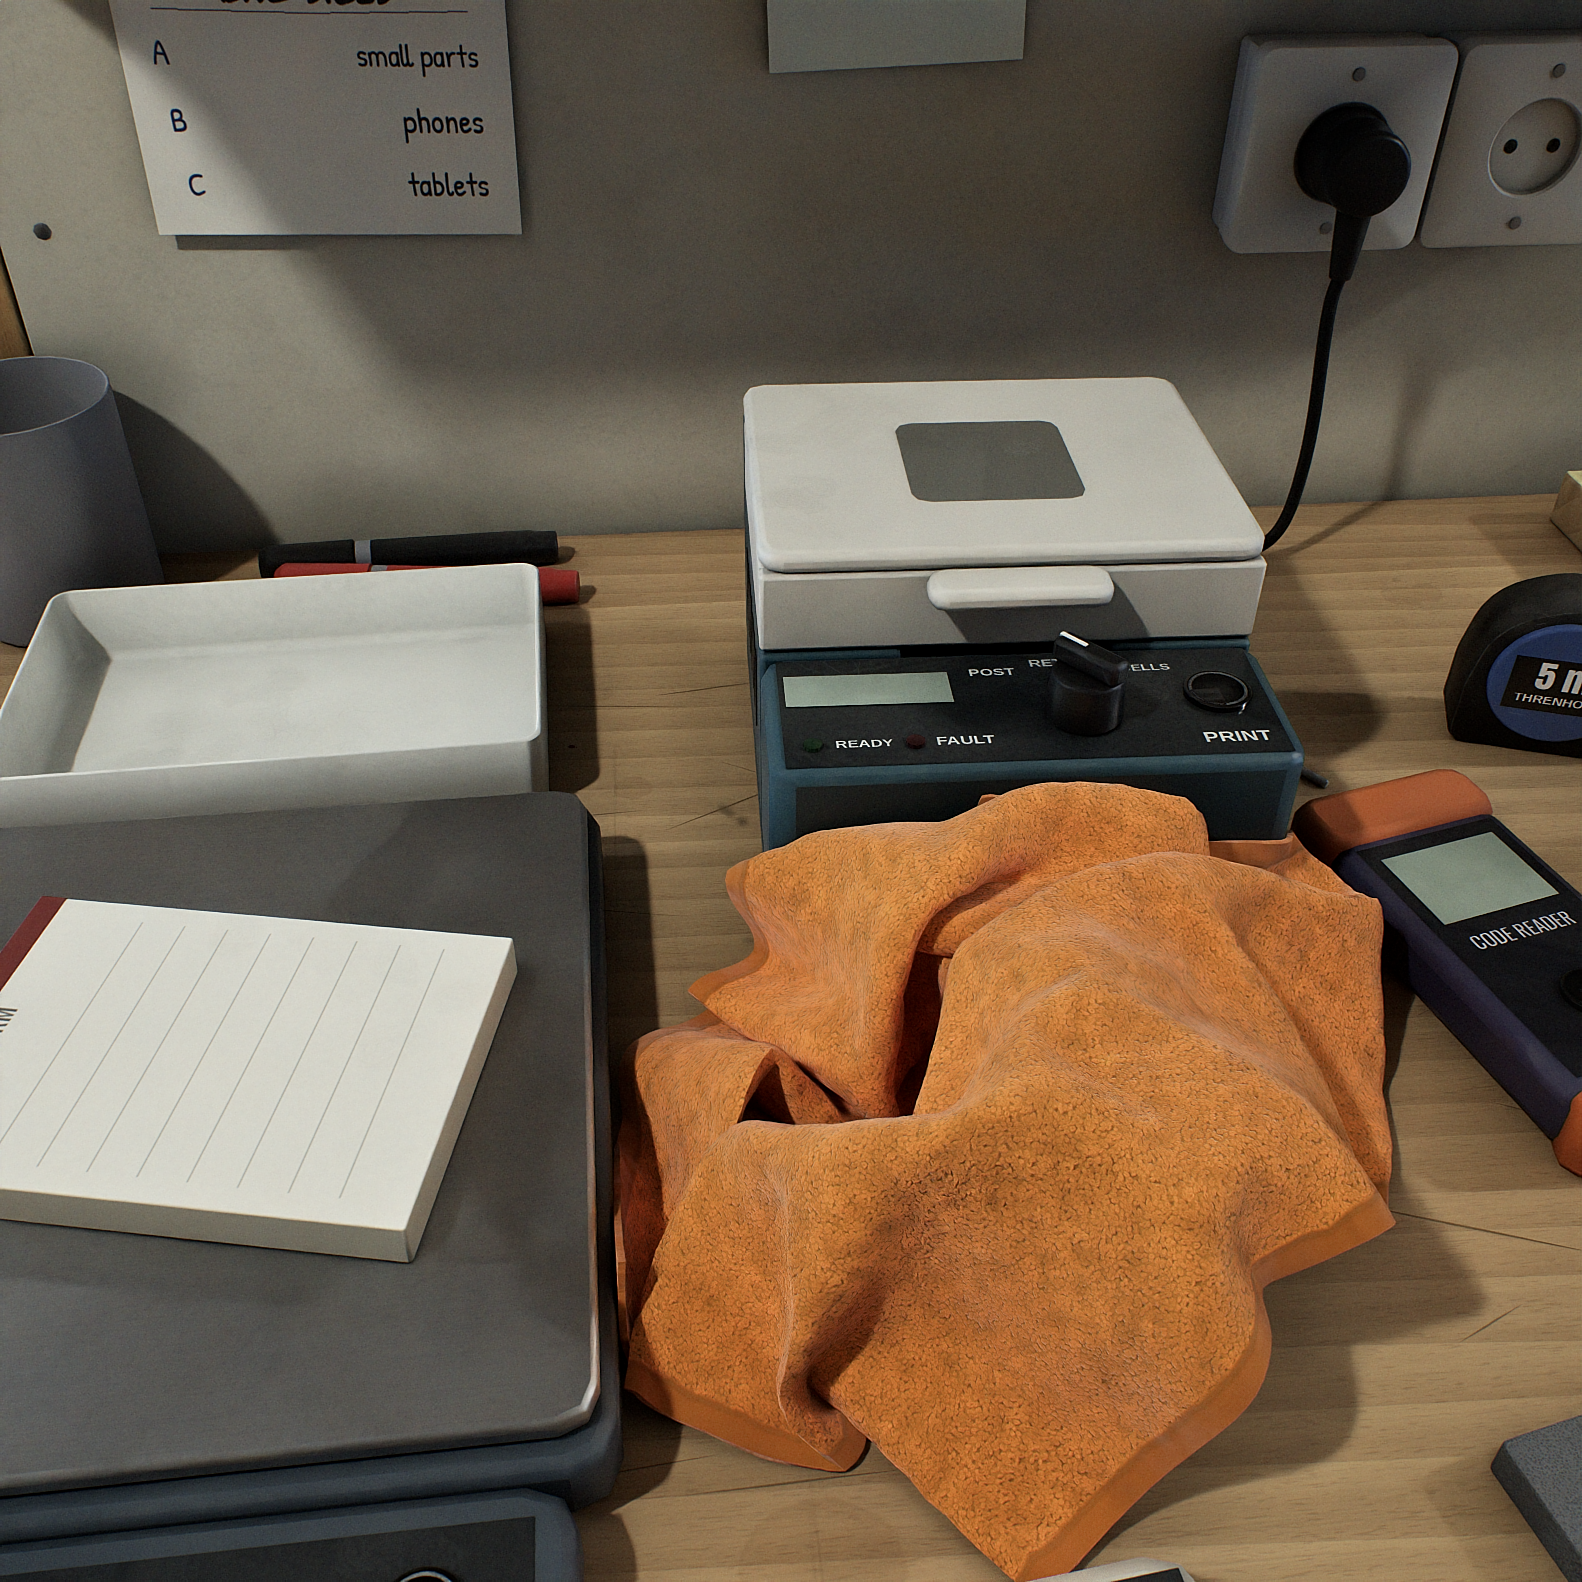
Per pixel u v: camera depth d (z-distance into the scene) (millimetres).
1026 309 723
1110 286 720
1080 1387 373
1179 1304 351
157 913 477
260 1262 397
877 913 448
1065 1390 376
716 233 687
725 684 664
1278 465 786
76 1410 365
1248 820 497
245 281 679
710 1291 409
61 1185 398
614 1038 506
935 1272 385
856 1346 396
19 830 529
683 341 715
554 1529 356
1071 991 389
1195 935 442
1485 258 730
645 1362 402
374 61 625
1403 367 760
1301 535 768
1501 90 647
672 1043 477
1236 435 774
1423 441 786
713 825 590
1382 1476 392
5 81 621
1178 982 419
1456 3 659
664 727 639
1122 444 567
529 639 686
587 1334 382
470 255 682
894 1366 393
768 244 692
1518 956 501
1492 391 773
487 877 512
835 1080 453
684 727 639
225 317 688
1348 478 795
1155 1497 388
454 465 742
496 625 689
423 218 664
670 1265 412
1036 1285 369
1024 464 554
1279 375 756
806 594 512
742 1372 401
